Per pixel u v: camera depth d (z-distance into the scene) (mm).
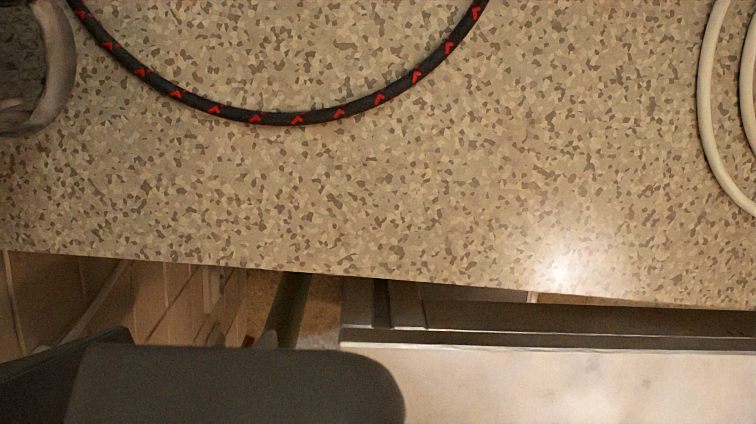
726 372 261
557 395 262
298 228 224
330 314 1244
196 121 205
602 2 191
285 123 202
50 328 395
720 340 267
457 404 262
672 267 237
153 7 187
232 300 1068
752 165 218
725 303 245
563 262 234
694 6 192
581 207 224
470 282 237
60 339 412
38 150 206
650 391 264
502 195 221
